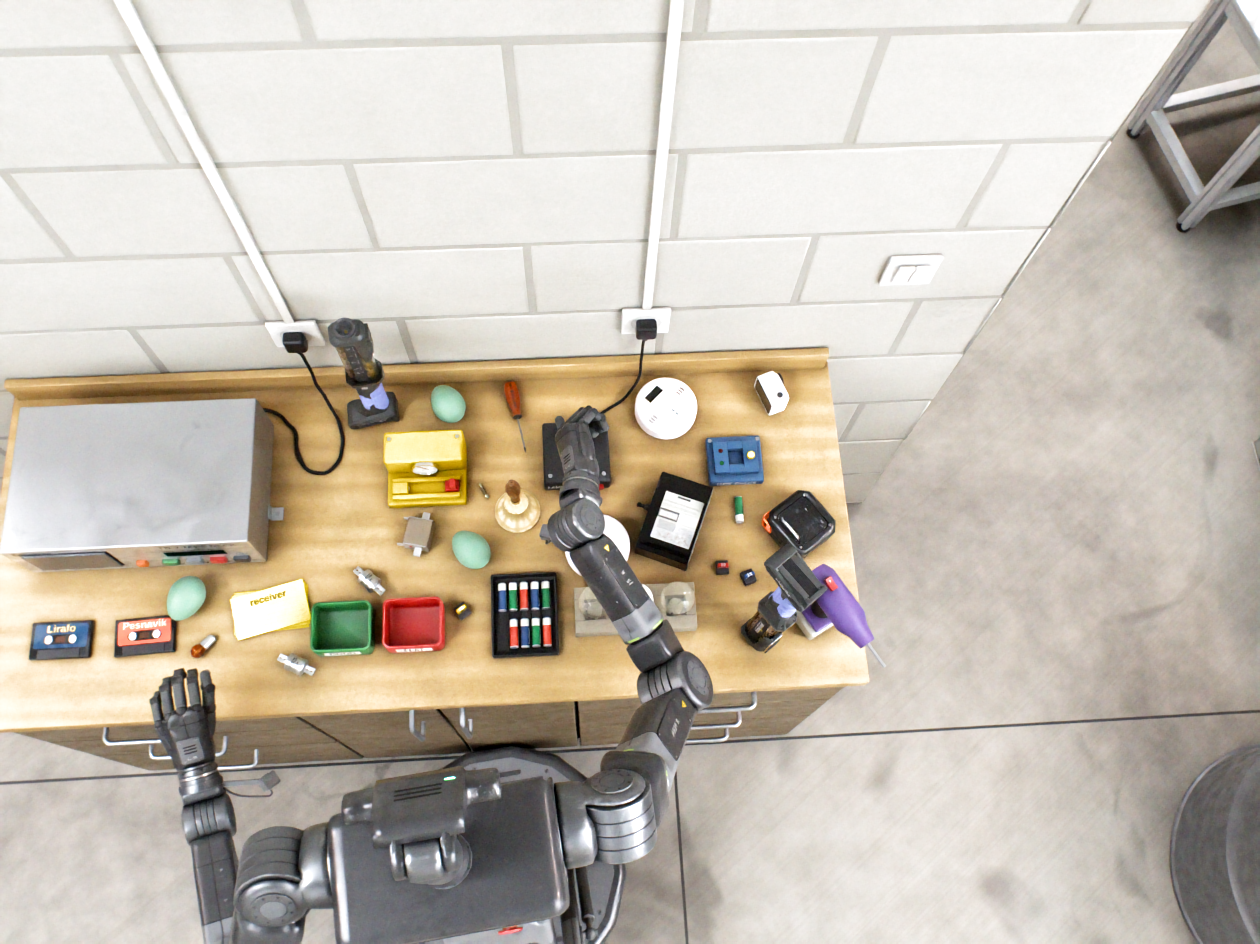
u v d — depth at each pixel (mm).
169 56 1337
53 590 2006
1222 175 3169
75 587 2009
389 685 1969
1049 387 3213
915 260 1861
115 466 1951
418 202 1643
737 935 2683
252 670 1970
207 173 1534
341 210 1651
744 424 2164
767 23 1344
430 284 1862
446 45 1349
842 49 1395
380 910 1416
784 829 2771
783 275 1903
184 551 1943
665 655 1810
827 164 1616
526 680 1980
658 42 1365
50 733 2080
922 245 1840
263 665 1973
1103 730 2882
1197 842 2676
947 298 2019
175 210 1626
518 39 1346
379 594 2010
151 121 1444
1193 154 3509
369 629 1952
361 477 2100
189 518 1923
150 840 2711
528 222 1708
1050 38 1399
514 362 2126
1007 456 3135
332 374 2105
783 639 2021
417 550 2038
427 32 1326
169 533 1913
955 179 1670
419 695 1965
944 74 1450
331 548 2050
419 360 2118
